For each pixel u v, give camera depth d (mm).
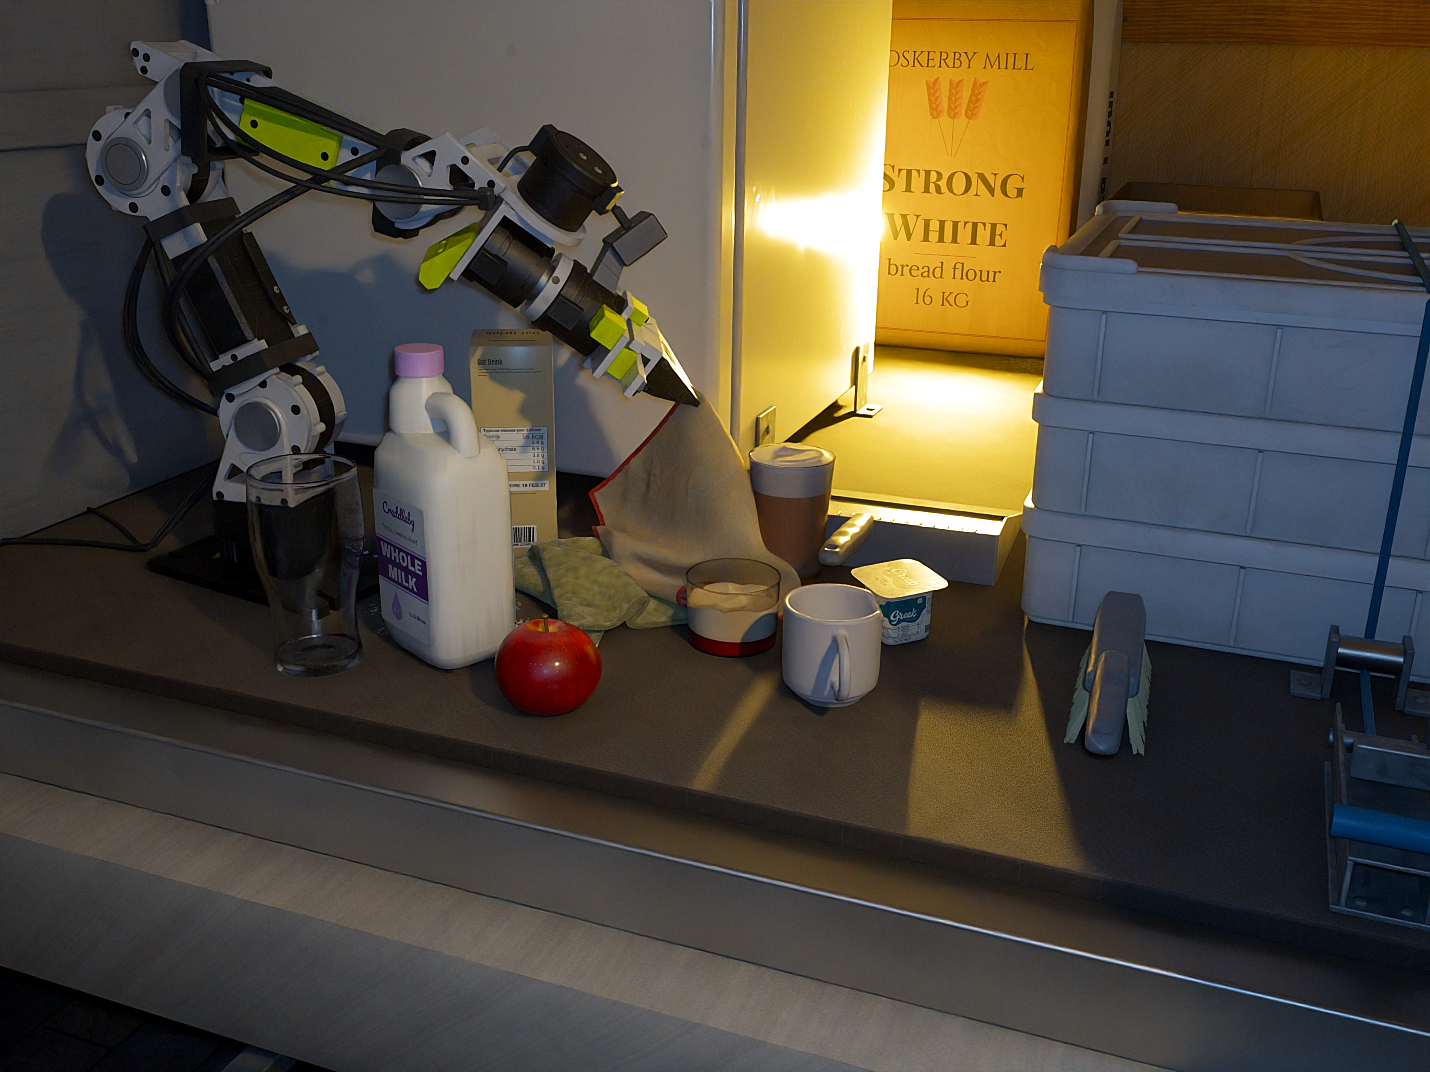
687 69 1220
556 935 887
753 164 1320
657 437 1207
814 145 1485
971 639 1133
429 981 881
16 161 1254
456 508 1012
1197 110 2311
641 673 1063
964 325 2110
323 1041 986
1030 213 2023
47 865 982
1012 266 2057
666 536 1221
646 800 919
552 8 1247
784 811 882
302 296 1443
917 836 855
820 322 1595
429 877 935
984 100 1994
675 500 1206
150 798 1011
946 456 1618
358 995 924
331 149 1063
